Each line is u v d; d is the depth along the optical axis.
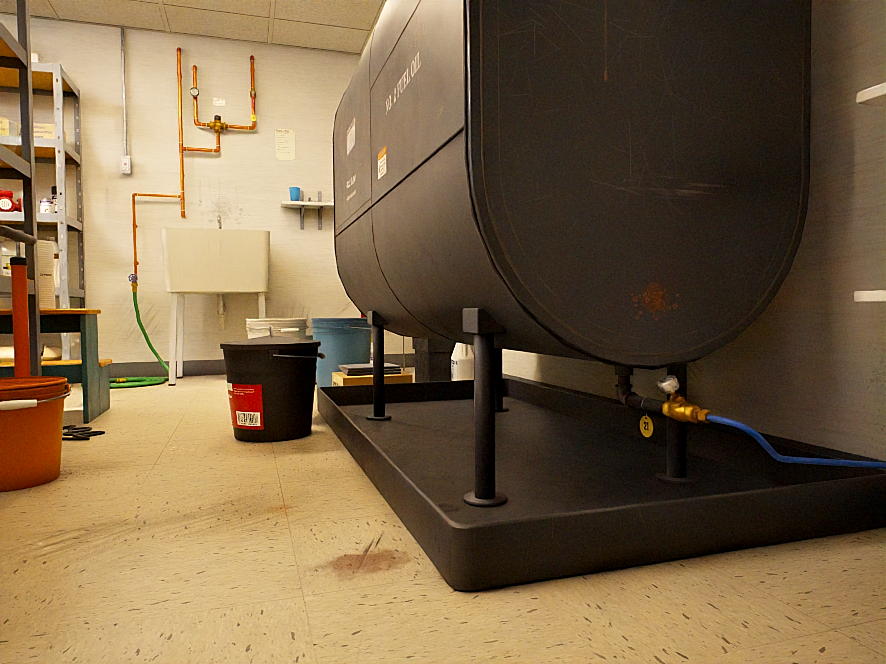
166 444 1.892
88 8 3.590
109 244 3.846
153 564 0.983
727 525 1.000
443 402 2.623
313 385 2.008
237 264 3.506
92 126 3.799
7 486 1.397
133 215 3.834
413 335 2.250
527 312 1.018
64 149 3.396
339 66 4.239
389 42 1.471
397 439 1.869
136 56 3.861
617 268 1.057
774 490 1.028
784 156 1.158
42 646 0.742
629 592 0.867
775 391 1.430
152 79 3.892
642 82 1.061
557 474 1.450
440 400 2.672
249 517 1.204
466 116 0.976
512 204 0.995
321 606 0.835
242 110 4.058
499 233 0.989
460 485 1.367
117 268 3.863
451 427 2.054
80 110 3.753
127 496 1.353
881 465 1.016
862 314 1.225
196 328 4.012
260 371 1.874
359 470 1.554
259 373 1.873
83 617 0.812
